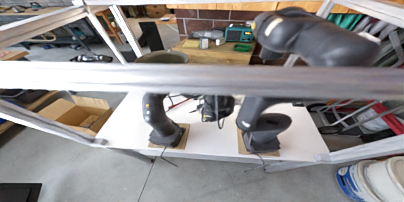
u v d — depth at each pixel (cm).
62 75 19.7
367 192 88.4
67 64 21.6
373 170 88.7
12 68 22.5
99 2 54.9
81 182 118.6
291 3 86.6
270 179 115.4
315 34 24.8
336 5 81.8
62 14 49.1
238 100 86.1
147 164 127.5
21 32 40.0
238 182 114.6
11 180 121.7
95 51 304.5
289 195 107.2
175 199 107.8
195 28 147.7
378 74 17.5
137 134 71.4
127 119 78.7
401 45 96.3
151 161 128.1
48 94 178.5
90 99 140.9
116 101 188.8
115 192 112.5
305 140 66.0
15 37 38.3
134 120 78.0
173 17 162.8
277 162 104.3
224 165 124.6
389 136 111.9
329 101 162.2
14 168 129.0
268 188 110.9
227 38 134.5
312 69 18.3
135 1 53.6
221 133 70.2
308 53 25.5
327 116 158.6
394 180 75.4
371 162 99.0
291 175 117.0
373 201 87.5
